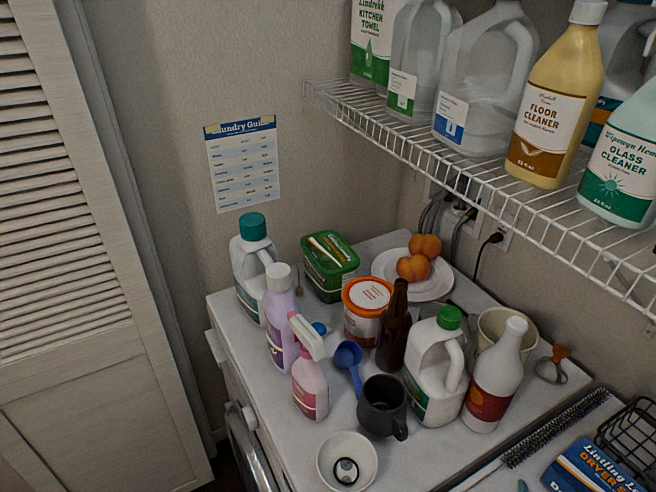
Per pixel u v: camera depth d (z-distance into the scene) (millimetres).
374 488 750
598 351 1032
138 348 1136
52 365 1038
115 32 868
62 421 1160
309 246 1115
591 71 554
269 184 1252
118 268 979
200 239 1237
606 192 576
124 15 860
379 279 1002
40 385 1053
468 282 1186
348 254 1089
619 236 905
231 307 1103
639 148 524
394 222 1631
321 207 1404
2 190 784
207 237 1245
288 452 800
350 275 1071
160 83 961
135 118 974
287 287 825
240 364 960
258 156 1184
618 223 575
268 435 855
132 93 943
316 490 747
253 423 912
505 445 852
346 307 953
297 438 822
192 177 1121
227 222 1252
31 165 792
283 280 808
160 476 1512
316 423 847
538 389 912
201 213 1193
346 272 1057
